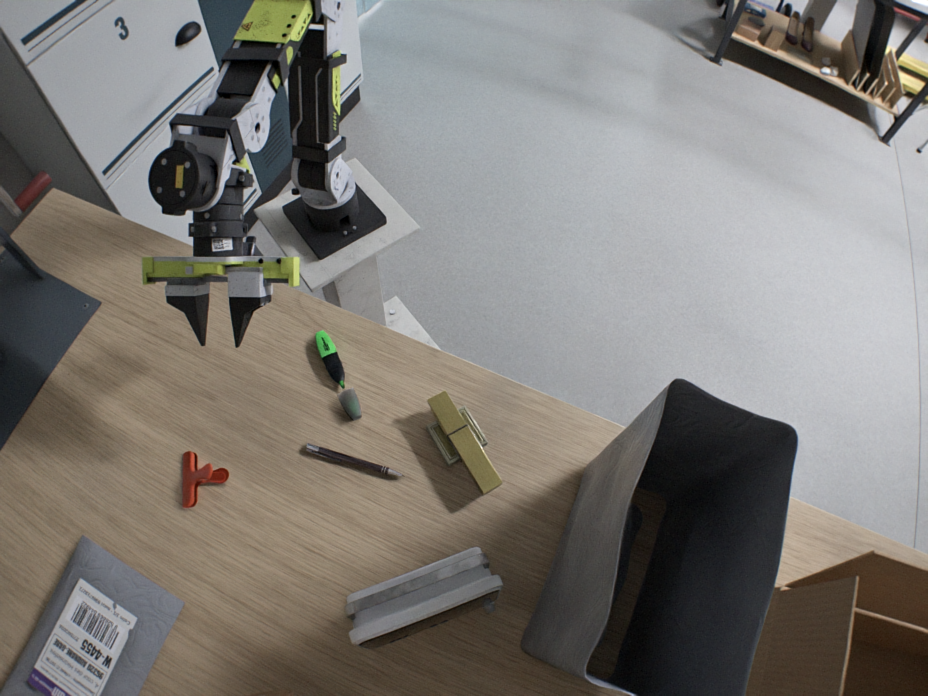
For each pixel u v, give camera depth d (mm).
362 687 564
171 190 468
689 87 2539
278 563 622
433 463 690
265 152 1790
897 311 1976
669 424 519
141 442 677
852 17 3306
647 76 2549
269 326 767
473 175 2133
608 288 1918
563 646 409
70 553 601
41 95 915
